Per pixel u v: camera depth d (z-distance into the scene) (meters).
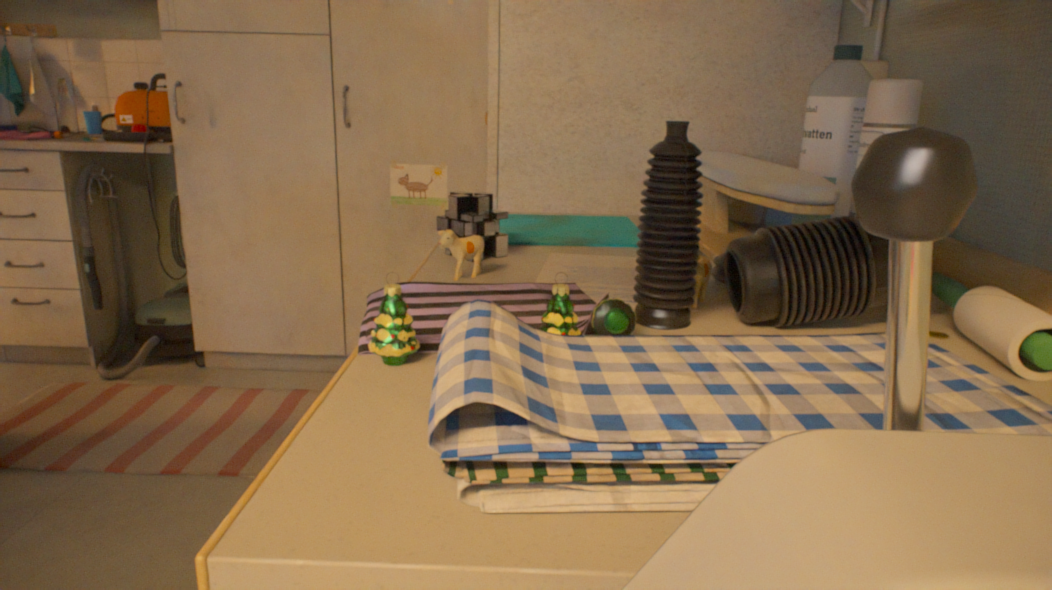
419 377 0.504
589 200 1.256
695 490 0.355
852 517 0.171
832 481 0.186
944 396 0.398
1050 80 0.681
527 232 1.045
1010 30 0.742
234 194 2.633
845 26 1.154
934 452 0.198
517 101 1.212
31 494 1.973
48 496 1.966
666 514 0.344
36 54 3.081
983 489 0.180
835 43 1.177
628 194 1.251
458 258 0.770
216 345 2.798
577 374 0.416
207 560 0.304
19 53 3.082
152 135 2.715
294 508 0.341
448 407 0.332
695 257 0.617
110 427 2.364
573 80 1.201
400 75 2.506
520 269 0.833
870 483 0.182
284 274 2.713
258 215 2.653
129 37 3.063
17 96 3.090
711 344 0.478
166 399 2.585
